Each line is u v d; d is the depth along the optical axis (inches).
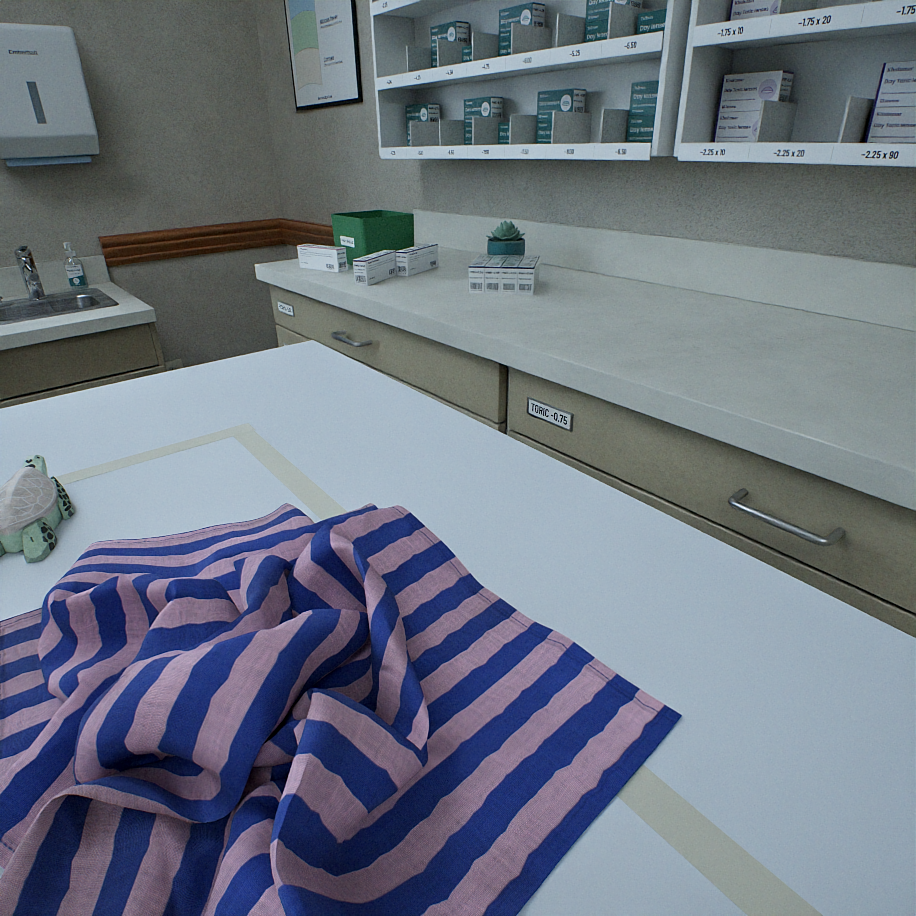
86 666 12.04
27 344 58.78
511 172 54.19
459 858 9.47
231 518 18.56
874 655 13.10
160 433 24.27
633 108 40.85
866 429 22.25
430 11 53.89
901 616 21.74
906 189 32.37
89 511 19.05
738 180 39.23
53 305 70.74
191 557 16.72
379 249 52.87
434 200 63.64
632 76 42.04
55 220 74.08
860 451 20.67
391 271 49.61
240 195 87.40
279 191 90.67
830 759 10.89
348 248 54.30
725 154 34.27
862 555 22.20
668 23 34.42
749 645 13.48
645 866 9.34
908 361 29.10
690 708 12.01
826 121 33.89
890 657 13.03
